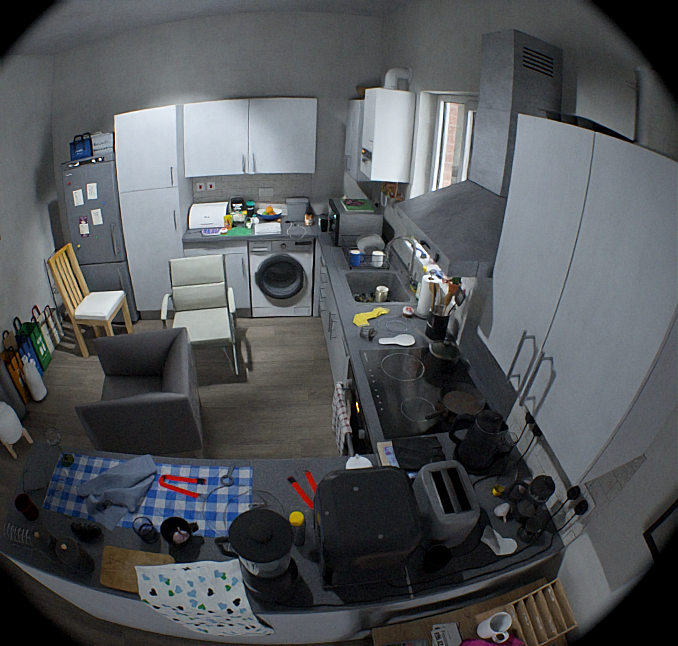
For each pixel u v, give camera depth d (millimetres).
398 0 2163
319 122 3414
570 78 881
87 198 2900
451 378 1779
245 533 734
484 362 1731
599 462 622
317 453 2475
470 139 1969
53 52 2298
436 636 842
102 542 929
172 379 2007
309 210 3884
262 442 2531
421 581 925
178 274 2935
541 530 1028
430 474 1092
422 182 2667
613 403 571
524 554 955
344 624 1026
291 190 3750
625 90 645
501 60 966
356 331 2110
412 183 2681
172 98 3076
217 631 922
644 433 617
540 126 748
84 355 3118
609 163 540
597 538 798
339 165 3671
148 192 3022
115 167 2869
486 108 1140
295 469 1322
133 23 2311
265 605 848
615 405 564
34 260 3019
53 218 3343
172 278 2944
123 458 1267
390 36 2738
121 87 2892
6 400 2134
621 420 545
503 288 1032
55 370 2927
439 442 1443
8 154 2241
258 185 3682
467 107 1873
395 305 2370
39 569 740
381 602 868
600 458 611
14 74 1884
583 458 642
